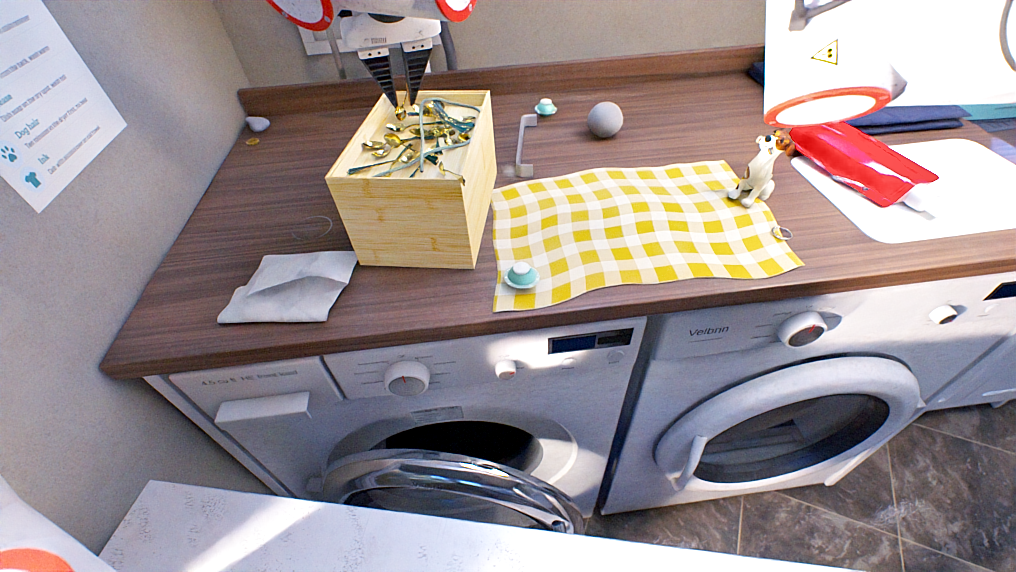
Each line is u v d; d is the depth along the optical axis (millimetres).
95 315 573
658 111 973
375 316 600
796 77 324
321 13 399
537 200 765
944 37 303
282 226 743
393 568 428
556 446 968
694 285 617
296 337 581
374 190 568
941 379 942
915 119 851
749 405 820
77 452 528
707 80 1072
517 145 896
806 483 1354
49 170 532
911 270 623
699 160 833
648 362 771
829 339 773
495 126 954
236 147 933
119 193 634
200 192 821
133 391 619
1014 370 1296
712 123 927
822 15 311
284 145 931
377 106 702
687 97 1014
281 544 446
